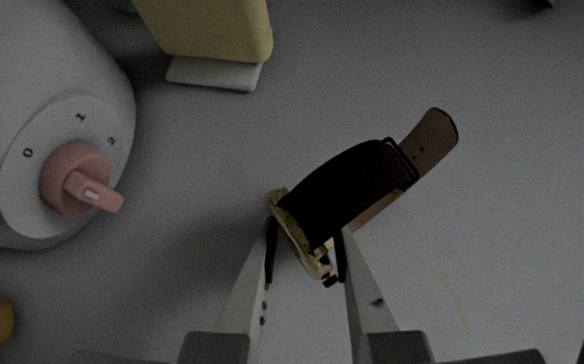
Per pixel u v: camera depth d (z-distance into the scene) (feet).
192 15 0.519
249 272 0.345
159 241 0.584
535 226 0.534
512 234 0.535
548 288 0.501
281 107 0.636
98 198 0.433
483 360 0.176
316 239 0.369
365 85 0.636
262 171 0.604
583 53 0.624
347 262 0.361
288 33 0.684
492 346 0.486
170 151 0.630
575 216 0.530
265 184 0.597
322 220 0.357
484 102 0.608
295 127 0.623
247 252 0.567
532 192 0.552
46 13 0.382
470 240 0.540
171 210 0.598
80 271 0.579
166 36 0.588
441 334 0.502
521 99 0.604
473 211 0.554
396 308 0.522
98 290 0.566
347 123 0.617
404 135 0.602
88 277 0.574
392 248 0.549
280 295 0.543
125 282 0.567
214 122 0.639
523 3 0.672
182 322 0.541
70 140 0.440
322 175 0.356
